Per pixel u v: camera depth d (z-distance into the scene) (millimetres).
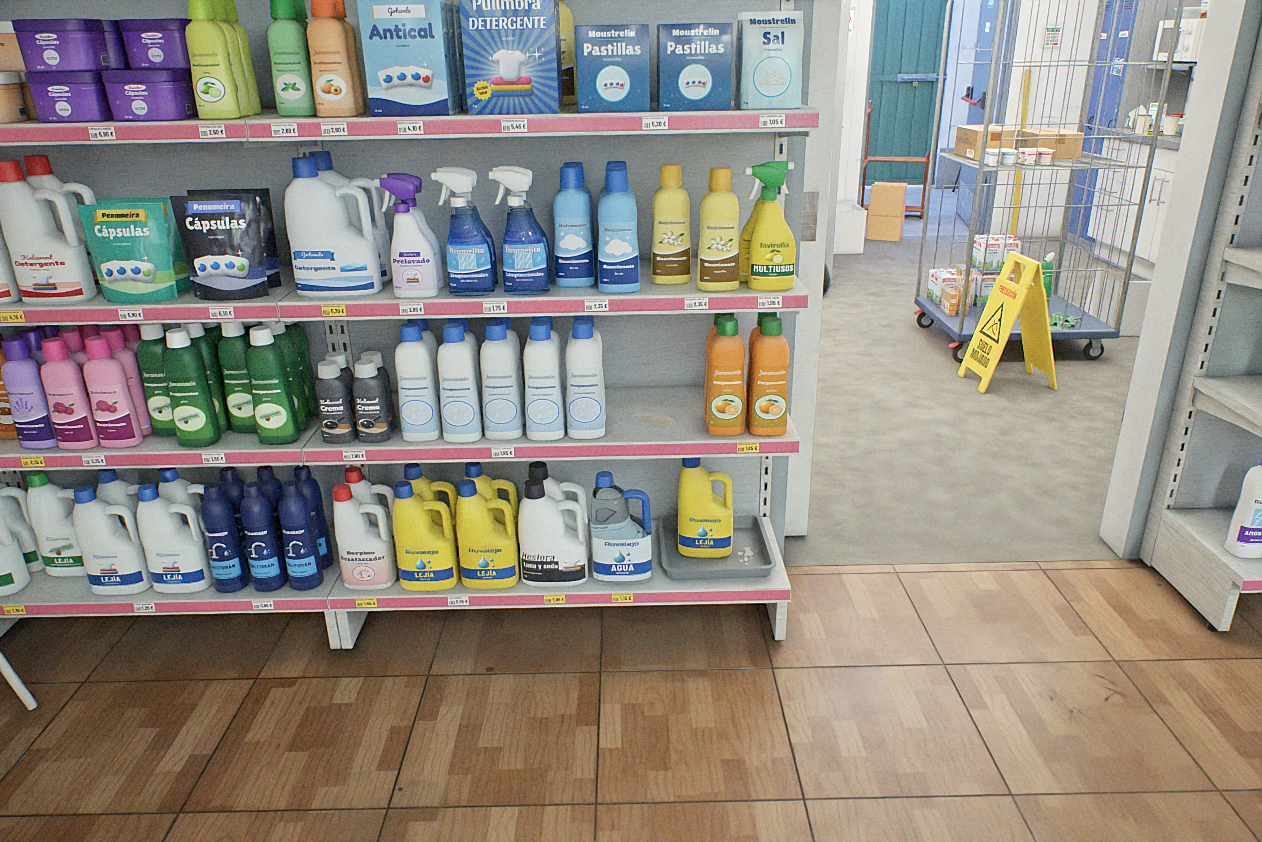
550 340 2147
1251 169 2336
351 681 2370
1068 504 3195
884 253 6960
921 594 2696
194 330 2189
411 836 1902
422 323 2201
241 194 2110
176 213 2037
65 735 2201
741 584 2379
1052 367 4175
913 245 7209
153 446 2221
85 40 1874
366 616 2638
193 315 2063
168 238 2119
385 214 2358
